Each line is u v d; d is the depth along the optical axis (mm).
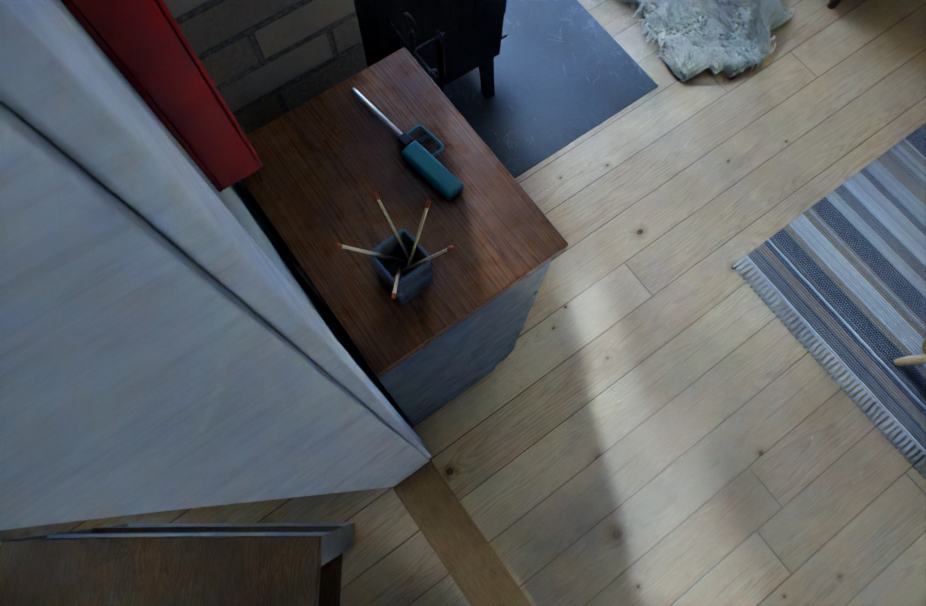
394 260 882
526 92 1970
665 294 1778
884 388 1707
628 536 1577
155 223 140
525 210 934
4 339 131
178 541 1135
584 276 1788
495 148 1905
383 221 922
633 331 1742
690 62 1990
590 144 1921
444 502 1585
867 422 1683
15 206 104
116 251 129
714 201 1874
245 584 1116
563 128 1933
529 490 1604
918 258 1830
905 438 1673
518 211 934
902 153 1937
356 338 867
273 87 1065
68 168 107
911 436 1670
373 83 995
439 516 1575
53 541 1130
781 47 2055
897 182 1905
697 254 1819
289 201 928
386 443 709
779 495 1618
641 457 1638
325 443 467
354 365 462
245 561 1128
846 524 1601
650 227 1841
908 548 1589
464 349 1119
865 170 1915
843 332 1753
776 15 2054
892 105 1998
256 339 216
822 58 2046
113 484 249
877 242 1842
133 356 171
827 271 1809
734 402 1689
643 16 2078
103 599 1103
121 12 323
